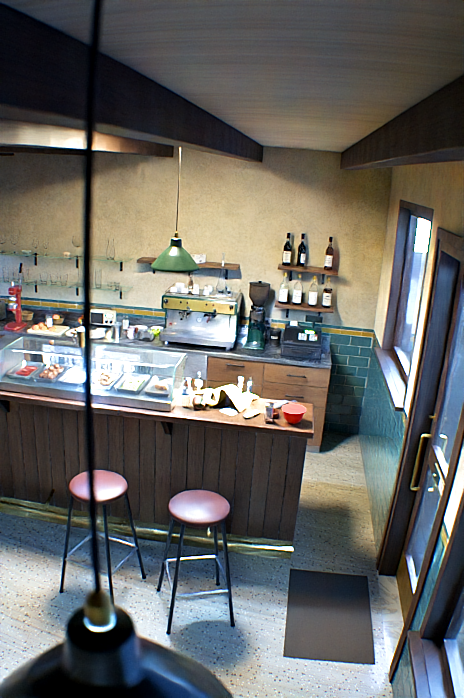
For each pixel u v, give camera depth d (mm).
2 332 5269
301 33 823
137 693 434
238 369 5056
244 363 5031
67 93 916
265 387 5071
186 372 5136
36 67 789
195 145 2059
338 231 5111
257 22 778
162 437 3587
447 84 1070
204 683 514
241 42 924
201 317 5231
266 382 5055
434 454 3090
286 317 5417
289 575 3591
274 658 2891
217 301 5003
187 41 937
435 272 3020
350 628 3120
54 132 2638
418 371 3208
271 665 2840
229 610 3101
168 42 949
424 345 3148
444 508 2344
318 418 5087
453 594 2251
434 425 3167
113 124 1168
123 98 1204
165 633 3032
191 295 5116
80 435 3674
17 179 5385
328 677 2759
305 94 1518
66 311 5720
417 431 3261
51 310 5739
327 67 1088
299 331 5149
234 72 1245
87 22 798
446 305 3017
